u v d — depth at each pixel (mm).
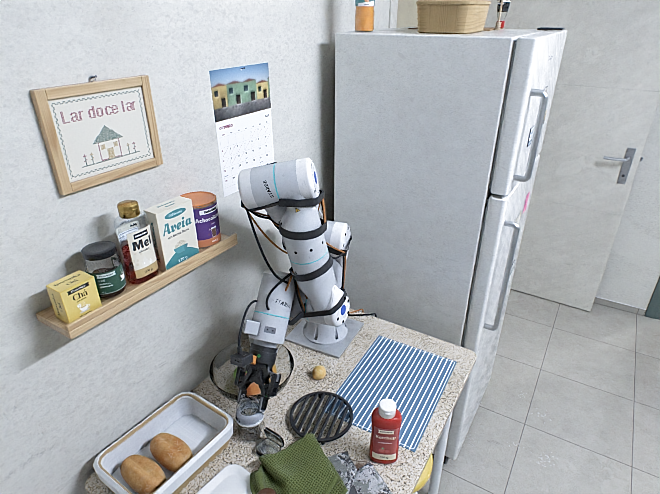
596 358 2645
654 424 2225
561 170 2800
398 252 1688
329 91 1666
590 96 2568
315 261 1153
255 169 1083
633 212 2808
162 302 1223
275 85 1400
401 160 1534
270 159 1457
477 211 1465
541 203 2941
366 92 1503
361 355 1534
